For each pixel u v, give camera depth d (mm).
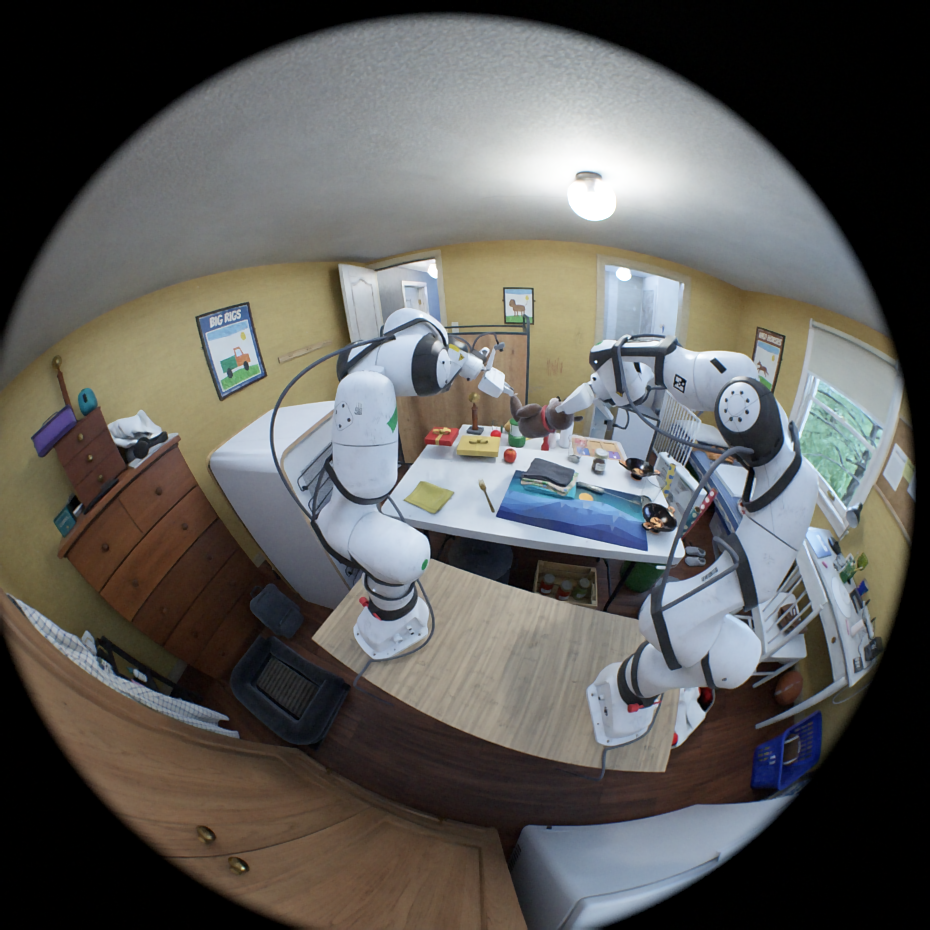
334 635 642
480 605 702
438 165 526
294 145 227
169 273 547
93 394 381
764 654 424
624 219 818
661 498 942
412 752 802
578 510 951
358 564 447
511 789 613
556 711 437
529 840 310
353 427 366
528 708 456
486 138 343
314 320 1906
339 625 668
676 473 1500
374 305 2469
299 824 188
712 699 556
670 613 259
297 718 870
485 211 1075
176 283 699
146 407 797
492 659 572
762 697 410
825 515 457
